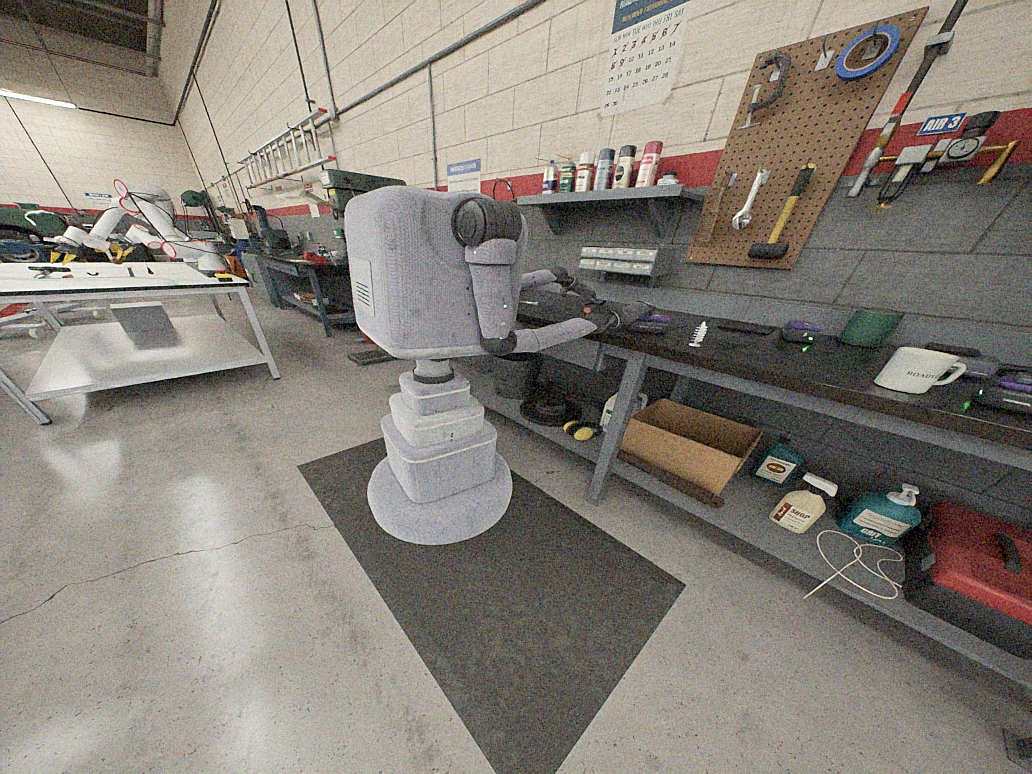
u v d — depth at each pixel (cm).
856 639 96.0
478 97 181.4
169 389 226.6
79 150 762.6
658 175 135.0
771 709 80.5
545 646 90.2
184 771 67.6
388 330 76.1
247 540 118.5
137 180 835.5
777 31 99.5
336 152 313.4
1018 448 58.8
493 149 187.0
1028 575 78.5
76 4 592.8
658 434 129.3
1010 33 75.7
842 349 97.6
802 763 72.2
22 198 744.4
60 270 216.5
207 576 105.7
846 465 126.5
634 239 150.9
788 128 103.6
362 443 176.8
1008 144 77.5
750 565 117.3
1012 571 78.9
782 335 109.0
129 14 538.8
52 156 744.1
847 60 89.6
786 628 98.0
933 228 92.8
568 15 136.6
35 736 71.3
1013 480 99.3
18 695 77.4
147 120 799.0
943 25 77.8
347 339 351.9
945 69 82.9
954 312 95.6
